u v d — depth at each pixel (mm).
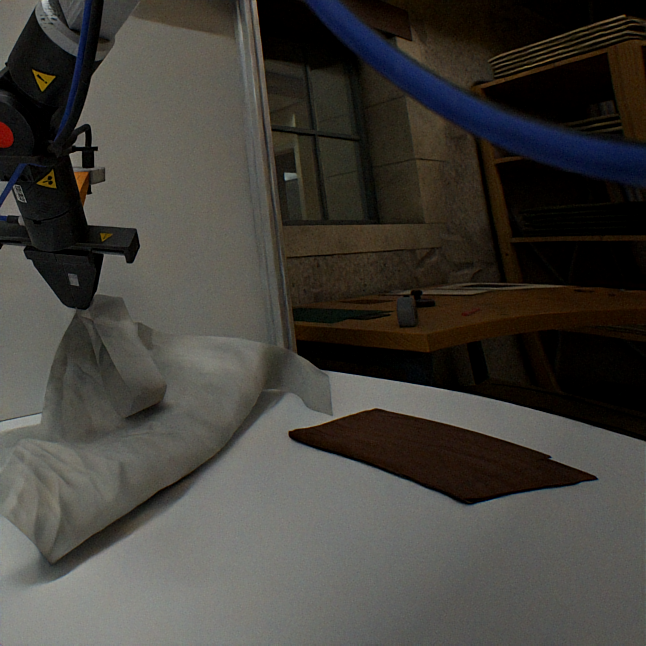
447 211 2549
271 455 421
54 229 426
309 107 2499
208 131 789
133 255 433
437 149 2587
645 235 2399
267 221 782
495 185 2735
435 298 1730
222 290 753
